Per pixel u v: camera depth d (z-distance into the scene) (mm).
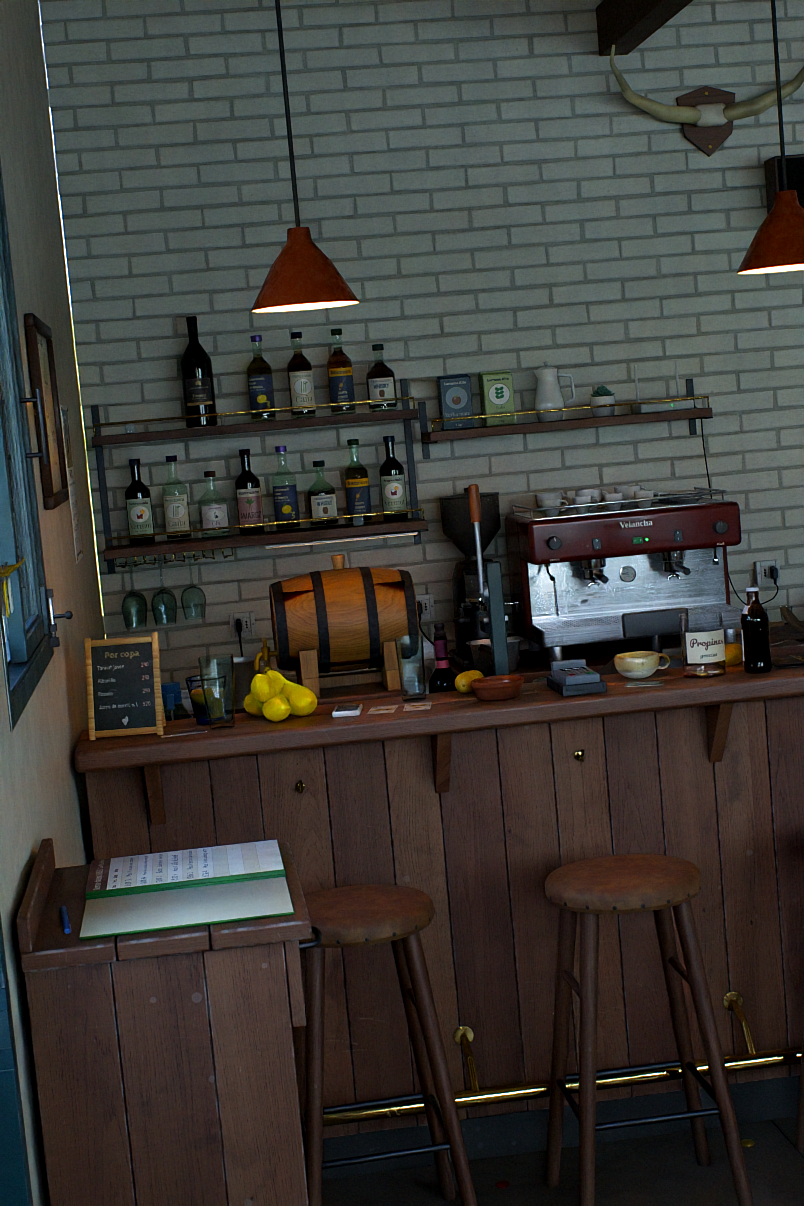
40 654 3498
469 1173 3772
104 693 4078
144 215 6020
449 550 6250
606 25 6020
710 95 6198
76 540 4974
